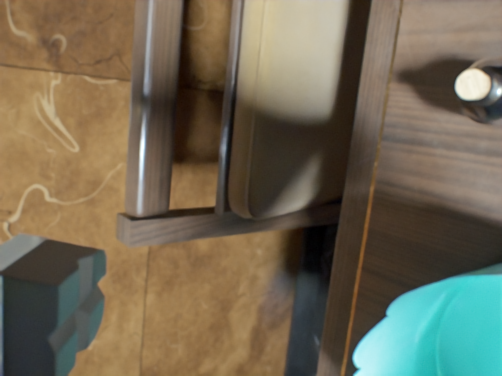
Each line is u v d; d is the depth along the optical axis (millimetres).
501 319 326
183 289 988
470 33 334
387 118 382
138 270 892
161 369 989
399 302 255
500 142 324
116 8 752
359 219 406
